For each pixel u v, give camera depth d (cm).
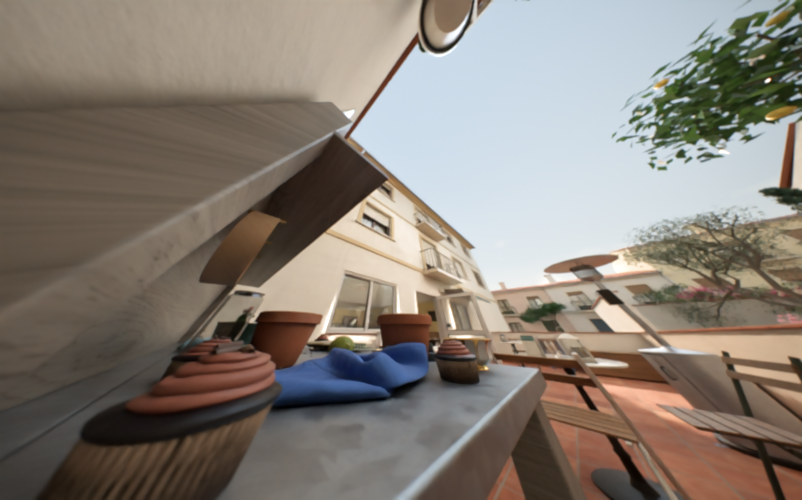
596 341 366.2
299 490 6.2
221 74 13.3
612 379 291.7
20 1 5.7
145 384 18.2
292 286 194.0
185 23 9.5
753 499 78.7
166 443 5.3
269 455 8.0
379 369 16.8
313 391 13.6
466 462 8.6
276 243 56.9
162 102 11.2
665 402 192.9
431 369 27.6
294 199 37.9
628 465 83.9
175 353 43.2
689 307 478.6
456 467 8.0
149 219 6.4
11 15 5.7
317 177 32.4
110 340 18.4
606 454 107.3
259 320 29.0
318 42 21.0
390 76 94.1
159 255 7.7
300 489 6.3
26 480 6.5
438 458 8.0
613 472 90.9
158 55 9.5
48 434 9.4
